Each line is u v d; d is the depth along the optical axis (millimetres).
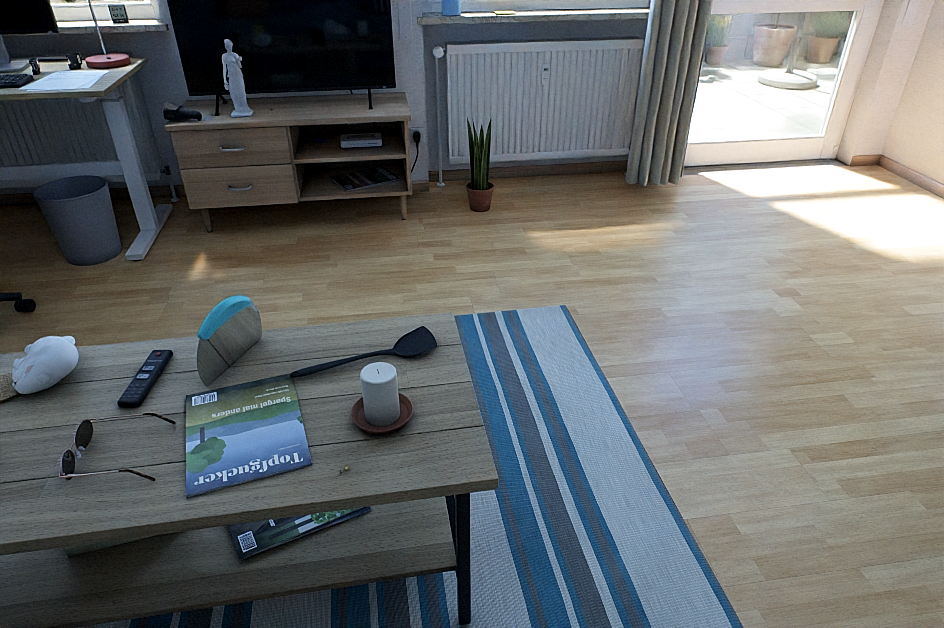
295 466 1141
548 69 3206
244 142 2770
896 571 1490
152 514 1059
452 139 3338
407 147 2908
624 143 3488
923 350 2218
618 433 1865
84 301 2501
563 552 1525
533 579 1465
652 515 1617
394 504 1436
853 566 1501
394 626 1371
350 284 2607
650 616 1389
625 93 3341
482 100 3260
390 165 3314
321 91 3100
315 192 3010
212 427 1226
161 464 1155
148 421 1248
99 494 1095
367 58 2852
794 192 3414
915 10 3310
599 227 3055
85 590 1259
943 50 3280
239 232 3017
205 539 1359
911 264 2740
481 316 2391
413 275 2668
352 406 1283
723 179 3575
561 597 1427
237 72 2713
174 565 1306
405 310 2441
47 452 1178
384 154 2921
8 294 2382
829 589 1451
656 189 3454
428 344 1426
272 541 1342
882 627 1375
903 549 1540
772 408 1967
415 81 3139
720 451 1814
